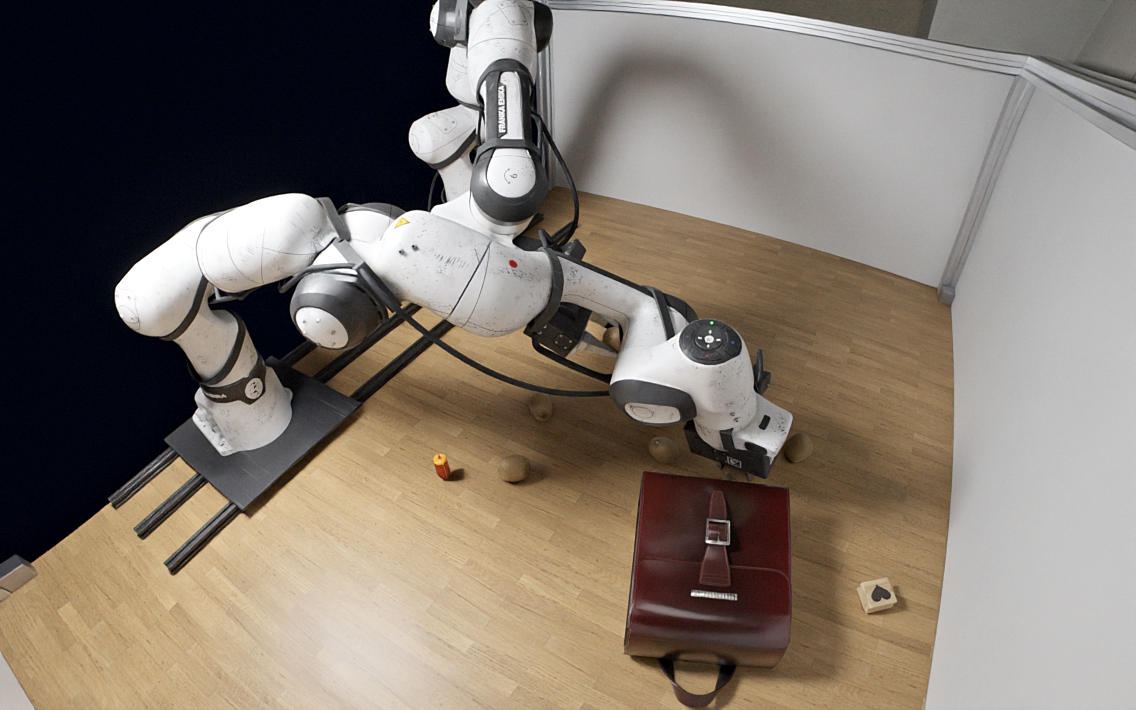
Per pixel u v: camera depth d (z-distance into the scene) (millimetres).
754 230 1553
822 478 877
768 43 1208
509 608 723
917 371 1079
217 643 654
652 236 1526
